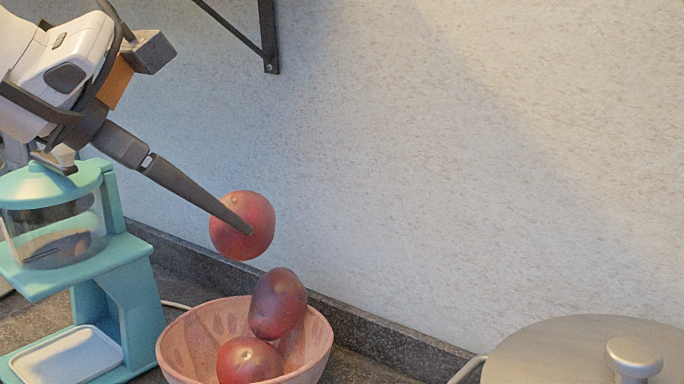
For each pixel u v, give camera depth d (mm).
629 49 560
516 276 708
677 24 530
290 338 853
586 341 538
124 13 1001
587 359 513
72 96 557
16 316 1008
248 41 787
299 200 887
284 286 791
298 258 928
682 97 546
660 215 589
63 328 971
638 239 609
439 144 716
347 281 879
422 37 686
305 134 840
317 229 883
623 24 557
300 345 841
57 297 1055
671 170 570
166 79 987
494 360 532
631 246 616
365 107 764
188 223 1075
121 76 591
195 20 903
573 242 653
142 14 974
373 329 847
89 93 545
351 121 784
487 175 690
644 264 613
